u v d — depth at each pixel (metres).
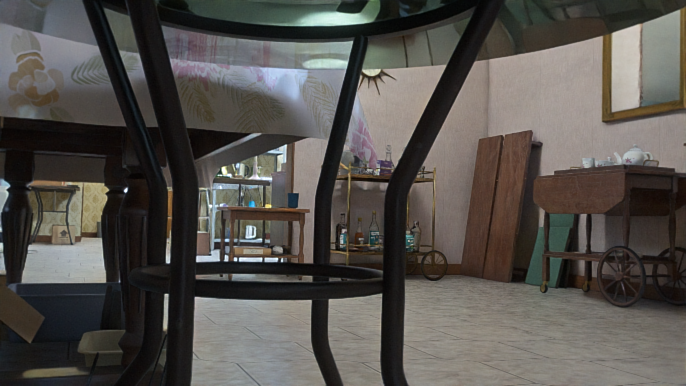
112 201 2.450
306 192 4.745
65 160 2.684
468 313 2.949
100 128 2.441
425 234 5.108
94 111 1.153
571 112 4.449
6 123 2.378
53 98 1.119
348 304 3.144
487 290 4.020
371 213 4.937
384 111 5.004
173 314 0.537
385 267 0.617
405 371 1.759
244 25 0.931
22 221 2.326
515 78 5.045
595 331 2.539
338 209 4.836
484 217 4.998
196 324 2.428
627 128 3.986
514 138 4.832
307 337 2.226
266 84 1.255
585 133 4.317
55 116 1.120
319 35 0.937
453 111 5.238
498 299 3.546
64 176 2.680
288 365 1.790
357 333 2.335
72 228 8.366
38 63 1.112
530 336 2.379
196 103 1.198
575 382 1.690
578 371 1.821
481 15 0.592
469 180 5.276
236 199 8.429
